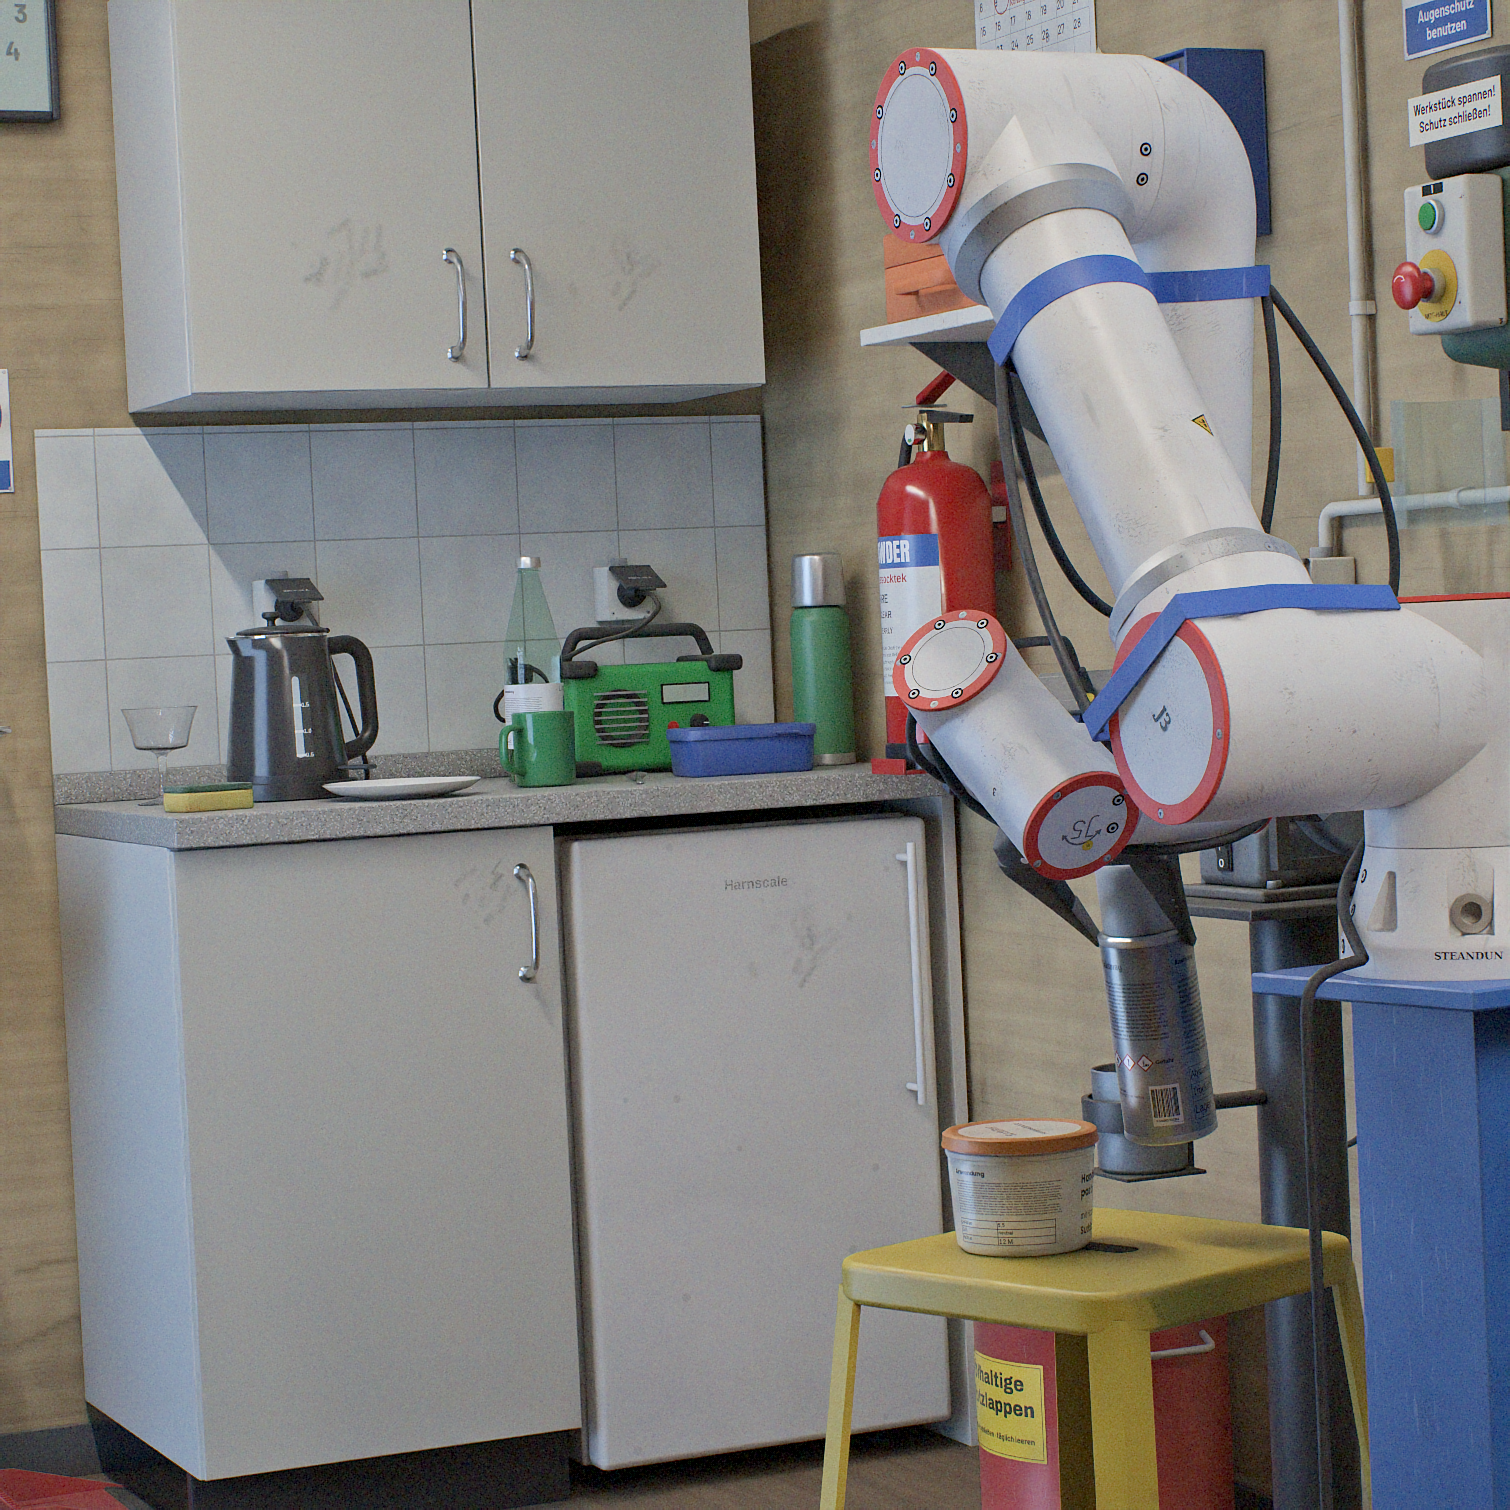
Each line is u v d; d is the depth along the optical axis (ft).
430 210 15.596
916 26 15.743
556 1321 14.971
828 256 16.658
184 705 16.225
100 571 16.063
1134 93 7.234
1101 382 6.817
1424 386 12.484
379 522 16.590
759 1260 15.374
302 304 15.367
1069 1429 8.974
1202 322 7.418
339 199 15.428
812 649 16.313
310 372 15.384
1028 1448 13.357
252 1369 14.442
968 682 7.590
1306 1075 6.621
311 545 16.459
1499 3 11.980
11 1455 15.948
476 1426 14.833
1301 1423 11.949
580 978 15.038
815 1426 15.490
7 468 15.915
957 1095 15.790
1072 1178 8.258
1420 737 6.537
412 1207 14.710
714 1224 15.287
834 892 15.500
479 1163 14.826
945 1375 15.744
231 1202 14.400
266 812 14.369
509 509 16.848
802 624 16.329
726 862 15.292
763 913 15.365
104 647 16.074
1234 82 13.219
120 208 16.054
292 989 14.494
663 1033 15.182
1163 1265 8.060
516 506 16.862
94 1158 15.688
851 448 16.554
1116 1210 8.833
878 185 7.353
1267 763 6.406
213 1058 14.364
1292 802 6.512
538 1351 14.940
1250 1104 11.945
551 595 16.938
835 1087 15.512
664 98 16.036
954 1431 15.971
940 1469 15.434
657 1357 15.187
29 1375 16.007
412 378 15.570
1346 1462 11.966
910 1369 15.673
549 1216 14.954
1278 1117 11.935
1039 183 7.005
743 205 16.198
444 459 16.715
